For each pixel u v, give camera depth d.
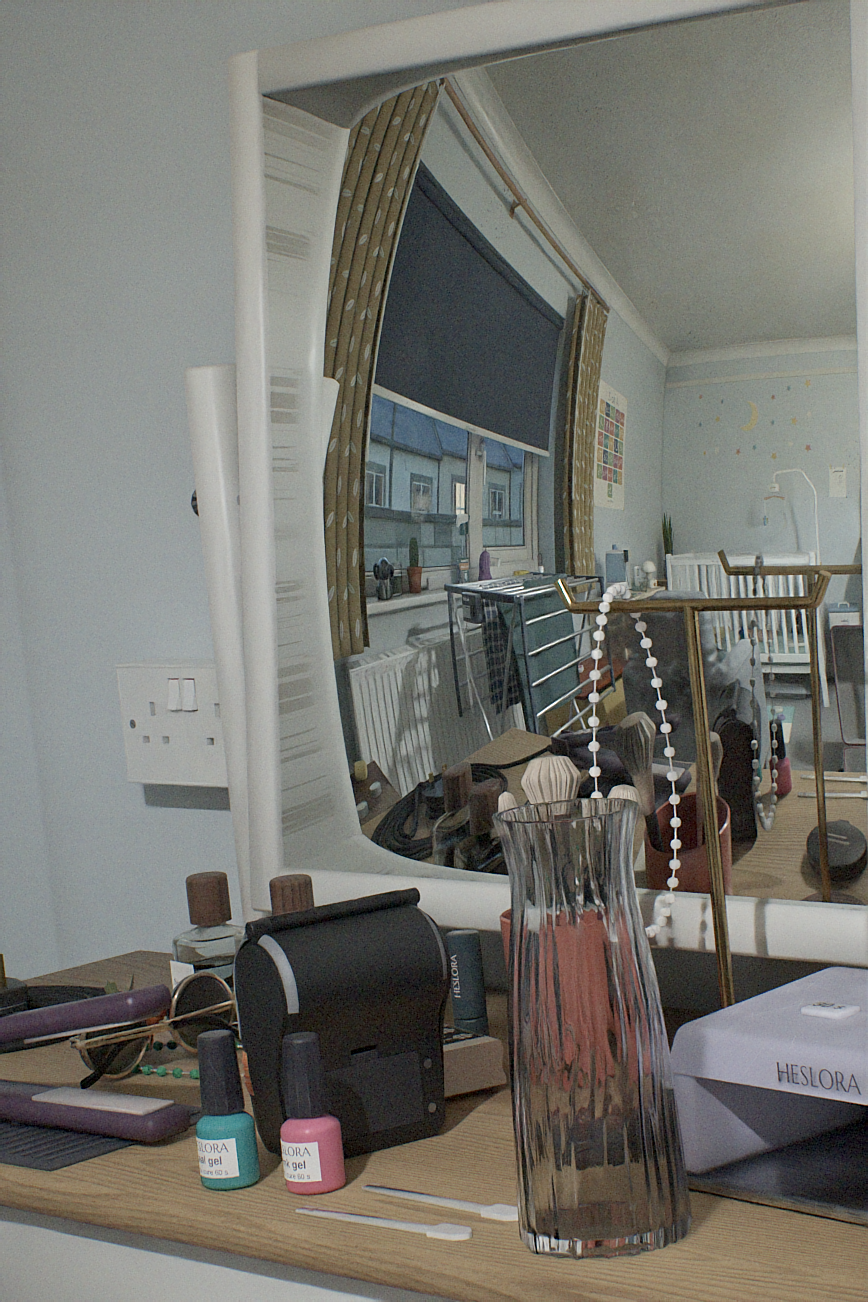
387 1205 1.643
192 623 2.356
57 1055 2.078
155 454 2.359
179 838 2.402
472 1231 1.580
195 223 2.292
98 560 2.425
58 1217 1.768
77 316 2.402
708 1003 2.045
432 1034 1.766
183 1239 1.685
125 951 2.469
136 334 2.356
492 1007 2.089
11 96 2.421
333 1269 1.601
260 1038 1.728
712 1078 1.583
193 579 2.349
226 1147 1.697
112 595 2.419
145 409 2.360
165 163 2.306
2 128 2.434
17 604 2.505
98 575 2.427
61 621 2.468
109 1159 1.795
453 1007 1.962
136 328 2.355
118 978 2.314
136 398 2.366
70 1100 1.851
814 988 1.643
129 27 2.313
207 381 2.159
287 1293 1.657
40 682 2.498
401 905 1.769
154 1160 1.782
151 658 2.389
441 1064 1.772
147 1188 1.724
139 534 2.386
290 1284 1.654
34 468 2.465
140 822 2.433
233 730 2.190
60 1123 1.851
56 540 2.458
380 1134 1.751
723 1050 1.584
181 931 2.416
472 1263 1.532
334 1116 1.689
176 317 2.321
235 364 2.174
